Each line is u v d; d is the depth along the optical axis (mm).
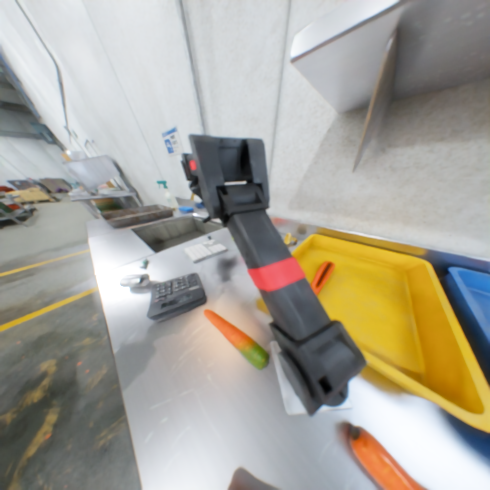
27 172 8287
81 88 1177
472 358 167
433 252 336
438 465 131
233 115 474
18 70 2572
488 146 230
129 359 213
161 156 969
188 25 405
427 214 319
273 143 443
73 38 821
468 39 136
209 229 938
